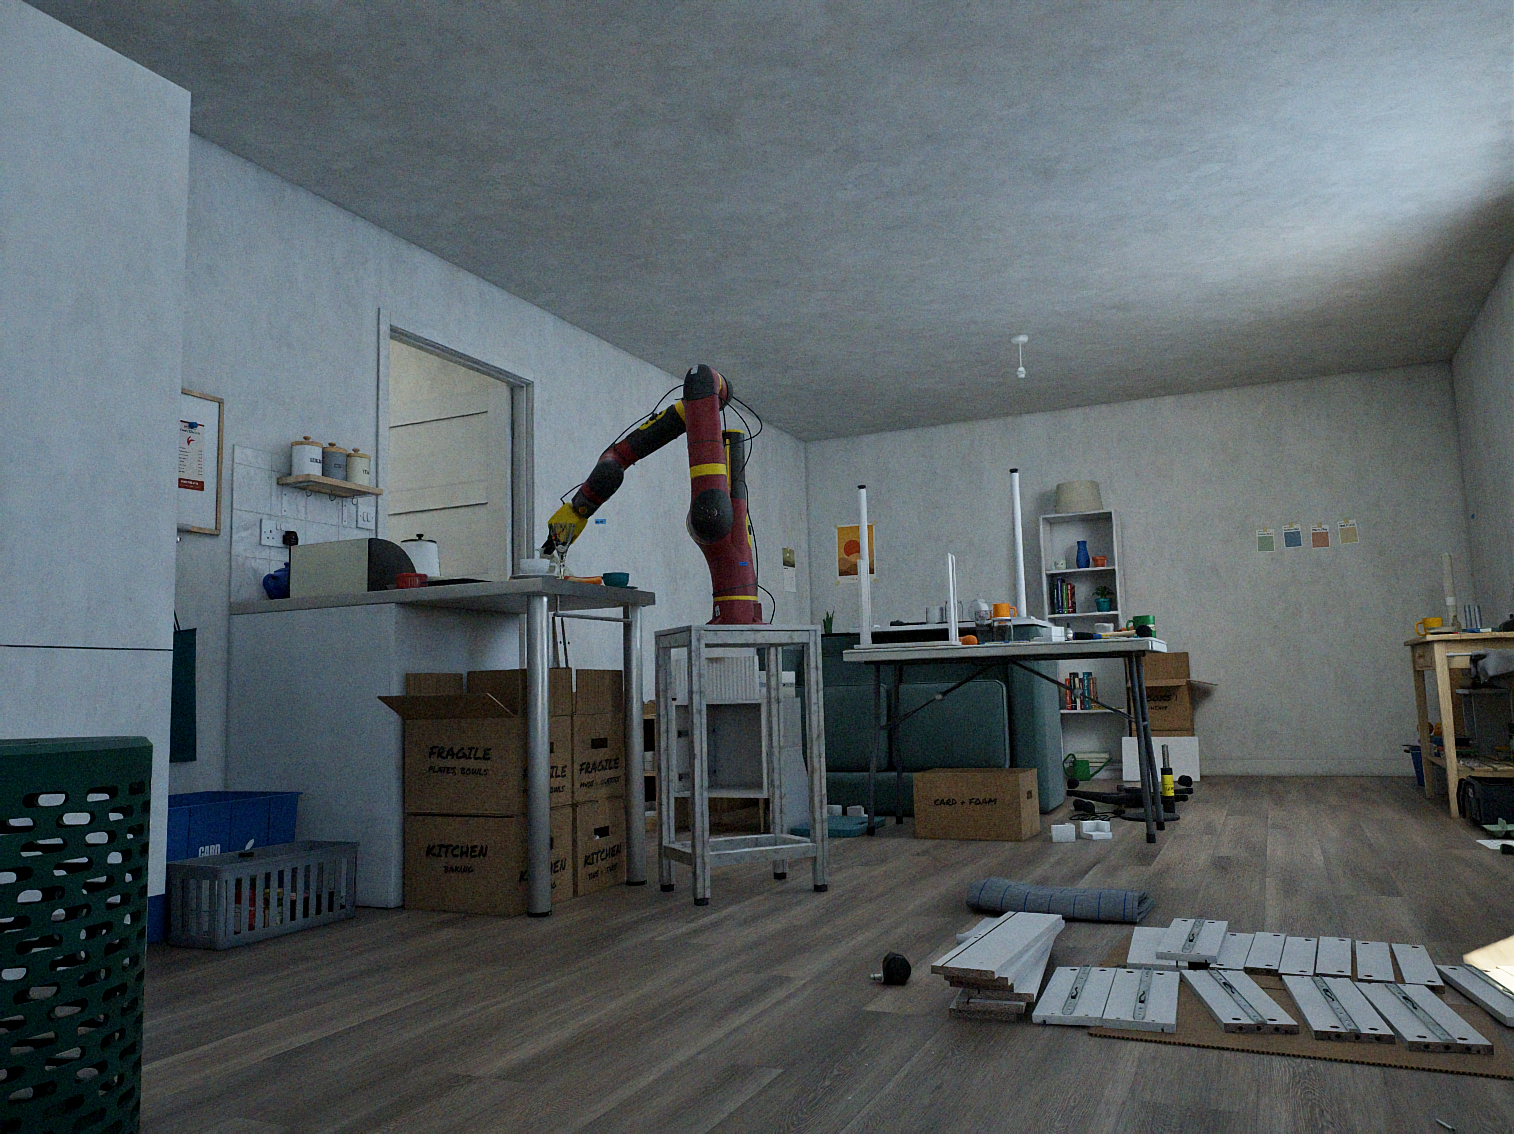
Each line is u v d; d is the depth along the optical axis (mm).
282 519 3770
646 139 3694
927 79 3378
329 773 3318
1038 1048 1800
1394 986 2025
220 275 3624
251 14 2969
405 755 3228
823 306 5343
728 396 3395
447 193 4046
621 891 3363
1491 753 5346
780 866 3499
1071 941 2543
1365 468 6679
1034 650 4205
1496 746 4888
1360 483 6683
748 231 4452
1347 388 6760
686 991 2206
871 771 4538
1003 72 3351
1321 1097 1556
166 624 2680
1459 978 2071
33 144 2470
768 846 3240
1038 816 4453
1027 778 4339
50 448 2454
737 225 4392
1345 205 4364
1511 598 5213
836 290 5135
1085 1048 1793
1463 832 4113
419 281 4499
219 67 3210
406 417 5381
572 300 5169
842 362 6263
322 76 3271
